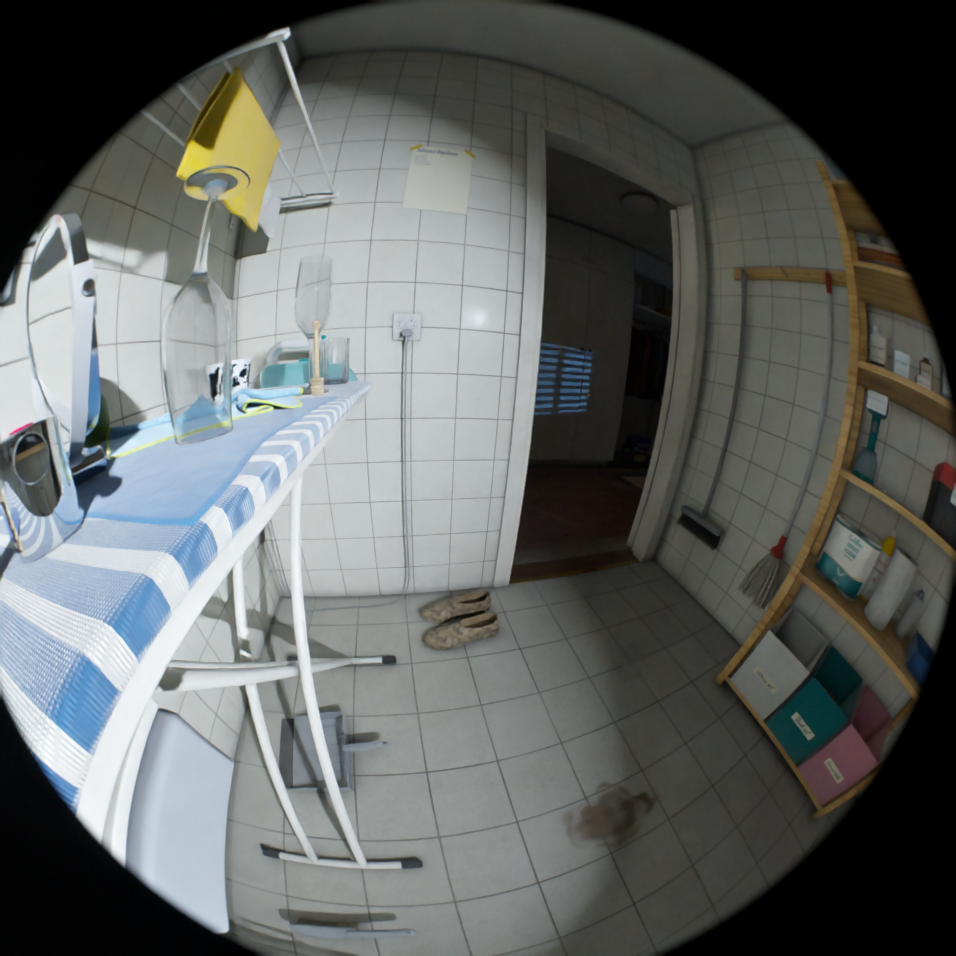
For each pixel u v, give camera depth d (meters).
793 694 0.449
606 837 0.373
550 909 0.200
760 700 0.540
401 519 1.130
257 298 0.699
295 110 0.342
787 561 0.725
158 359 0.407
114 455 0.133
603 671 0.915
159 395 0.436
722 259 0.782
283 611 1.090
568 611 1.214
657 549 1.535
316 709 0.414
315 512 1.047
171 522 0.070
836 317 0.348
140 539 0.060
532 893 0.255
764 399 0.806
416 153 0.571
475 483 1.129
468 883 0.296
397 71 0.314
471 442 1.060
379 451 1.007
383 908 0.205
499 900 0.245
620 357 2.636
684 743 0.582
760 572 0.786
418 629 1.104
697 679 0.802
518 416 1.043
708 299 0.959
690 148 0.530
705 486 1.193
